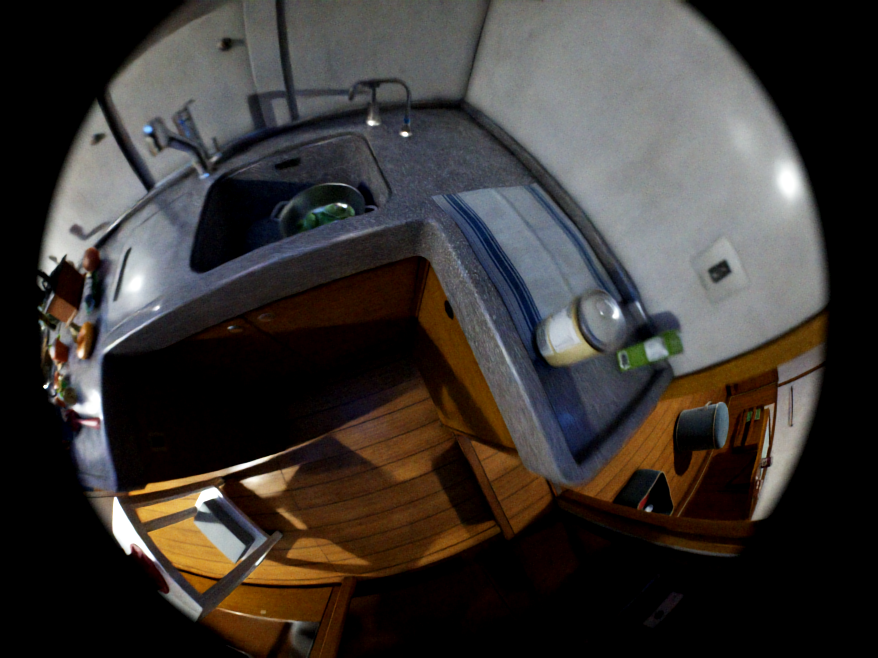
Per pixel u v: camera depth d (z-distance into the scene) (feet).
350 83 1.464
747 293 0.468
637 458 2.989
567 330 0.803
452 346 1.689
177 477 0.795
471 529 2.842
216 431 1.630
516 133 1.673
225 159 1.356
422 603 1.405
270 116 1.360
